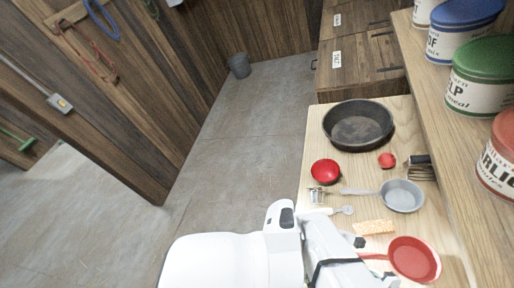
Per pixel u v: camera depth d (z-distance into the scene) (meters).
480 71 0.397
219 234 0.305
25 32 1.379
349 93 1.379
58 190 3.105
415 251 0.687
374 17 1.722
